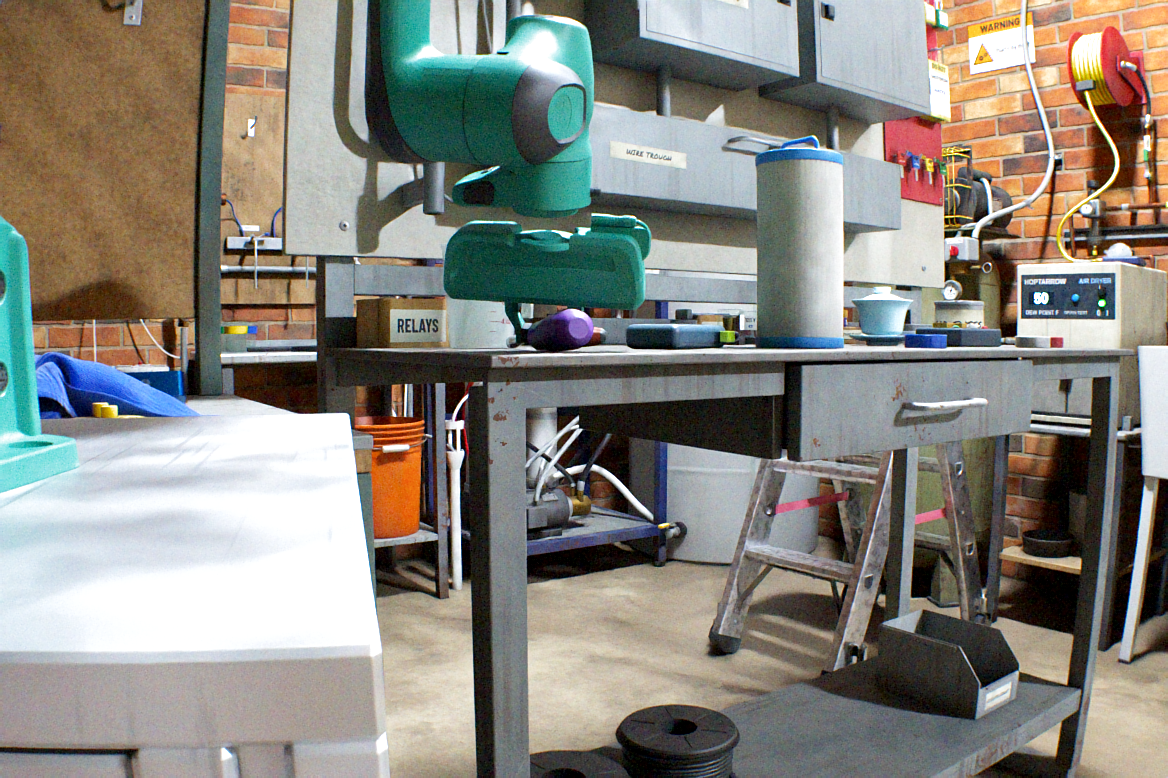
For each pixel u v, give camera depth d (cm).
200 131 108.8
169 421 45.4
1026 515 301.0
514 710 82.9
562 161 81.7
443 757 179.9
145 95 104.5
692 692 215.8
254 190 301.2
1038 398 249.0
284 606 14.8
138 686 12.1
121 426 42.7
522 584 82.6
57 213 99.7
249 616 14.2
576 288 88.6
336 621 14.1
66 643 12.2
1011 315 303.8
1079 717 153.2
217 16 107.9
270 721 12.7
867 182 157.4
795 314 110.0
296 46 110.4
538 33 75.9
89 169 101.4
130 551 18.0
